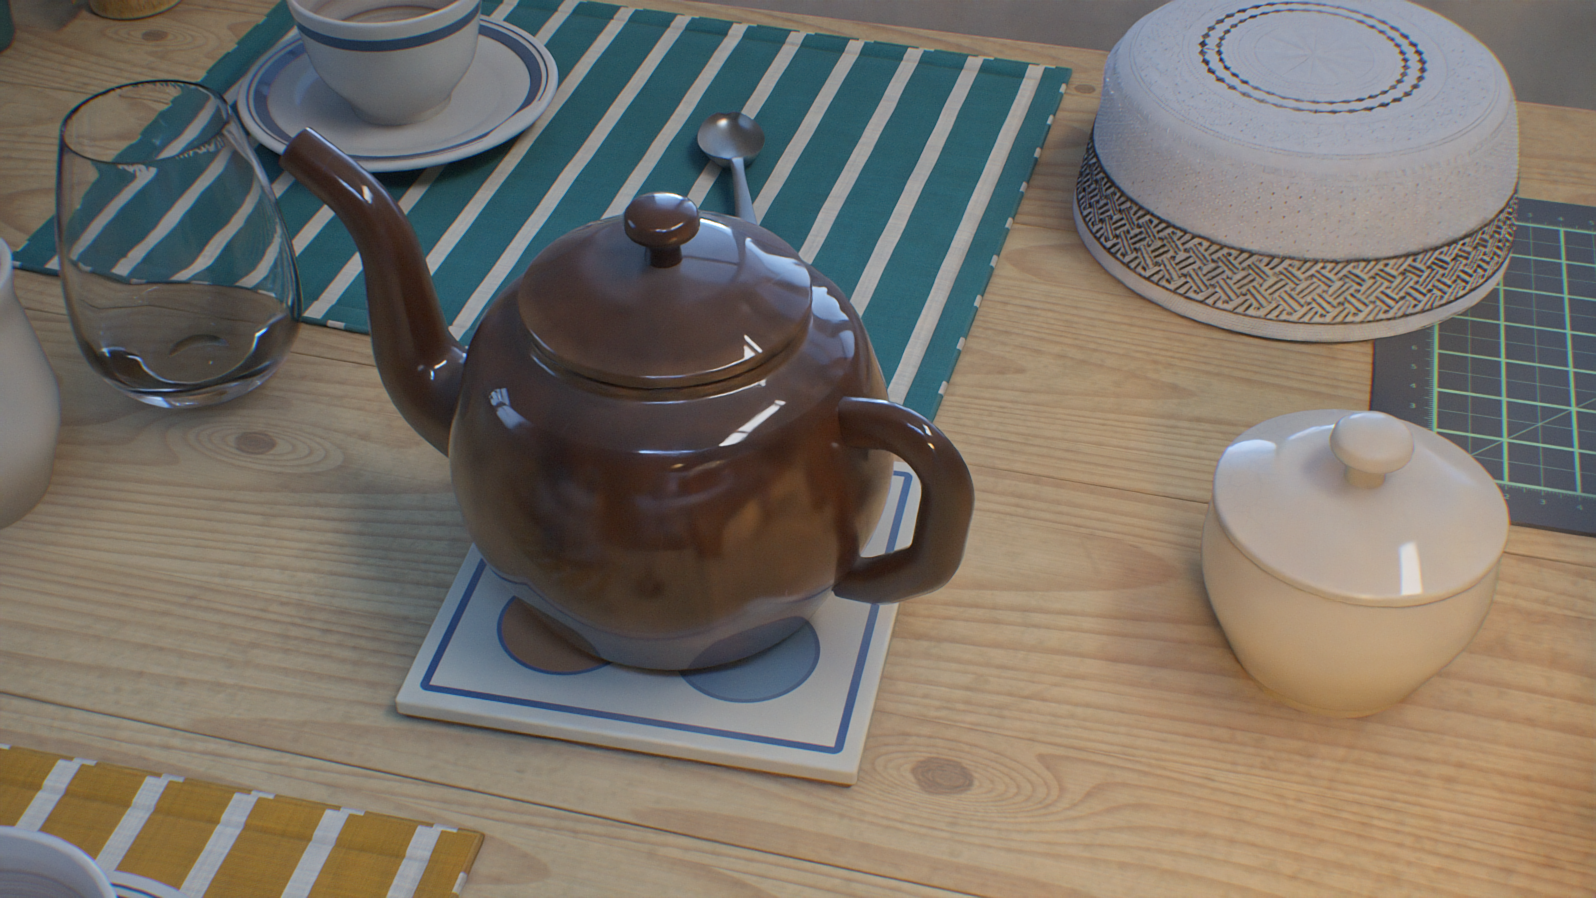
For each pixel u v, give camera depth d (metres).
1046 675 0.675
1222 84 0.821
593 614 0.619
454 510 0.741
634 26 1.020
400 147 0.914
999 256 0.865
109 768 0.643
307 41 0.902
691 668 0.653
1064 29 1.454
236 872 0.611
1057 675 0.675
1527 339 0.814
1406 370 0.799
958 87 0.971
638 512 0.595
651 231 0.600
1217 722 0.659
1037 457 0.762
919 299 0.837
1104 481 0.752
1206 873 0.612
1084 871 0.613
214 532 0.733
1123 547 0.724
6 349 0.700
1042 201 0.898
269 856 0.616
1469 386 0.791
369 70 0.895
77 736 0.657
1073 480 0.753
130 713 0.665
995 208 0.889
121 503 0.745
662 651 0.635
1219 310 0.817
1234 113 0.805
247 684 0.674
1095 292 0.845
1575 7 1.349
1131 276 0.842
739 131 0.931
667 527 0.597
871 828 0.626
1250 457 0.649
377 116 0.928
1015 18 1.459
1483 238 0.814
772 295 0.613
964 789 0.638
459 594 0.692
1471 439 0.766
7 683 0.675
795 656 0.669
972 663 0.680
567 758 0.649
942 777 0.641
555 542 0.607
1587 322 0.822
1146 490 0.748
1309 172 0.783
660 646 0.630
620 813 0.631
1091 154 0.866
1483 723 0.658
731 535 0.601
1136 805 0.632
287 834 0.623
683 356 0.594
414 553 0.723
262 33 1.016
